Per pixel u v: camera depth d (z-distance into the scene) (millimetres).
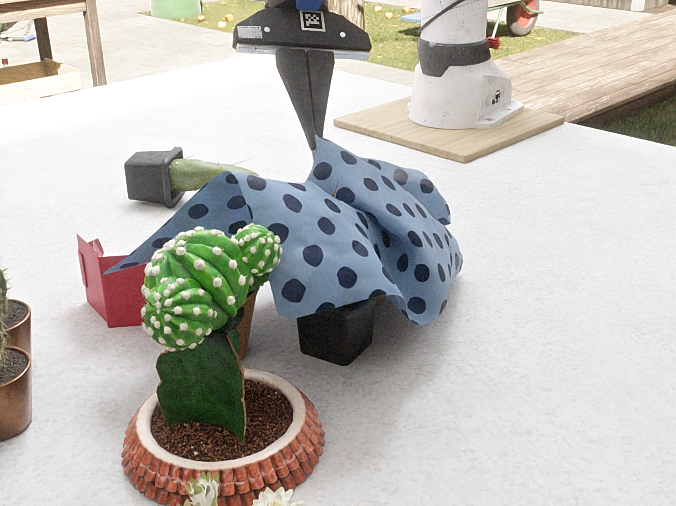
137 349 824
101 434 704
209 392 655
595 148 1359
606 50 5705
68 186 1230
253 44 815
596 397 743
